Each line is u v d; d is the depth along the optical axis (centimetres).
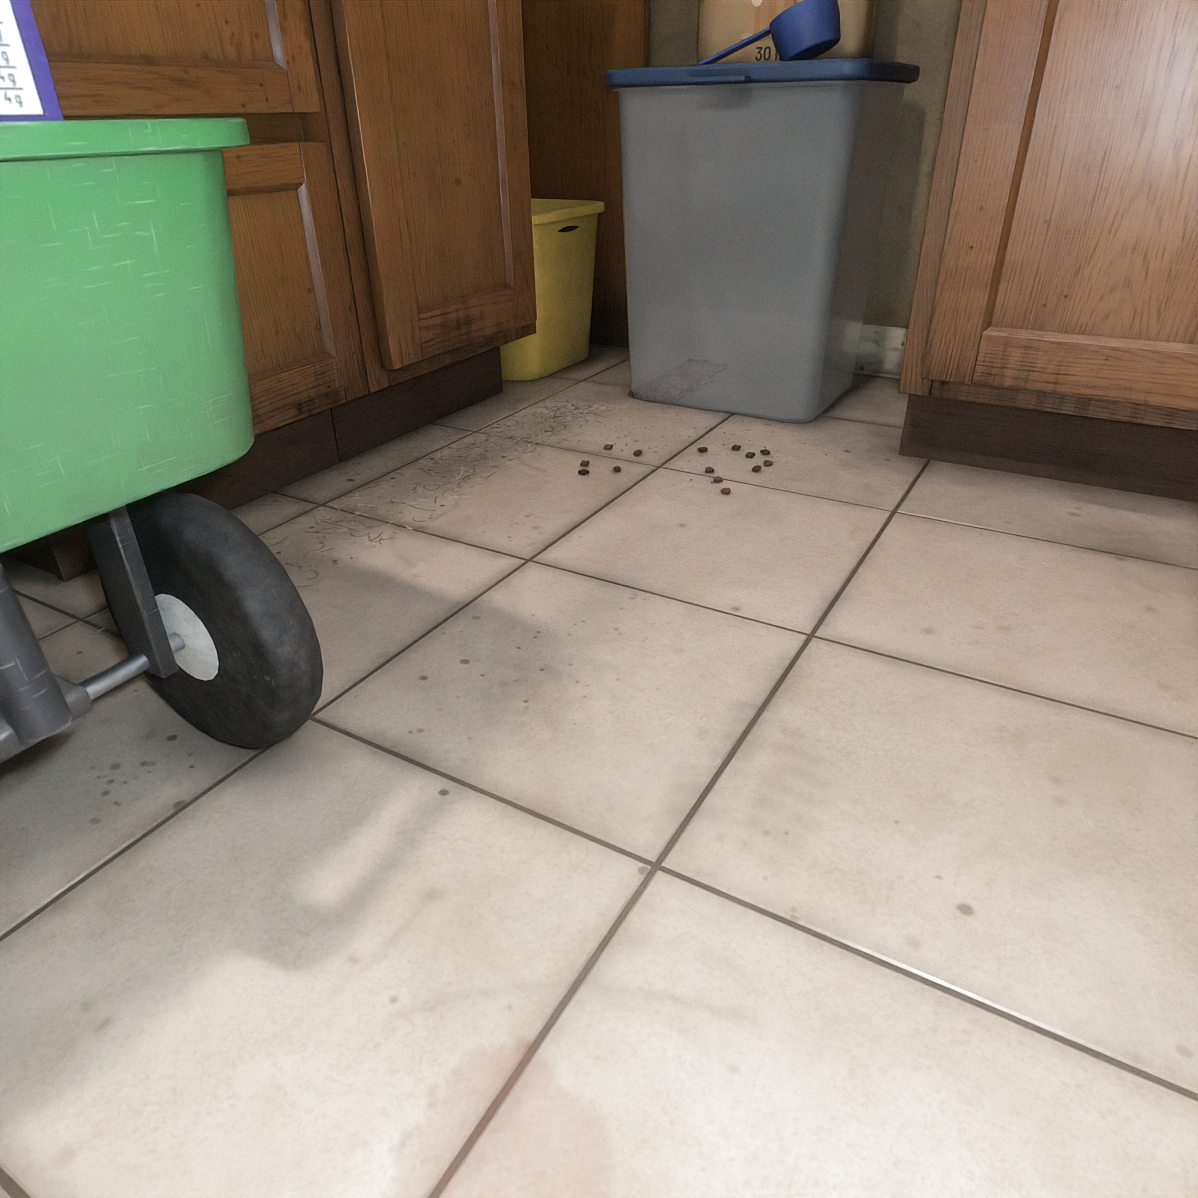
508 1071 41.5
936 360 97.5
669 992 45.2
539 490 105.6
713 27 121.4
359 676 71.1
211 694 59.7
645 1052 42.3
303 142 87.4
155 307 38.3
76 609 81.8
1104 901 49.8
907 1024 43.4
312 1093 40.8
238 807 57.9
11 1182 37.6
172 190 37.3
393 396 121.0
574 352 156.8
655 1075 41.3
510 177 116.9
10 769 61.7
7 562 90.8
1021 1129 38.8
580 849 54.0
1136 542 90.3
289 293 91.2
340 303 96.5
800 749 62.1
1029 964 46.3
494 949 47.7
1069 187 84.8
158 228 37.3
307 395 95.7
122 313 37.1
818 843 54.1
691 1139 38.7
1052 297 89.6
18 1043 43.3
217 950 47.9
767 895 50.6
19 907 50.8
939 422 109.6
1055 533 92.5
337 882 52.0
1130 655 71.9
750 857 53.2
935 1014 43.8
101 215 35.1
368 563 89.1
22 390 34.5
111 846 54.9
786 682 69.4
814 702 67.0
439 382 128.8
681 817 56.3
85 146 32.6
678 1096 40.4
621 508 100.4
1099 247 85.7
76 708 33.1
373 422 118.8
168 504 53.9
